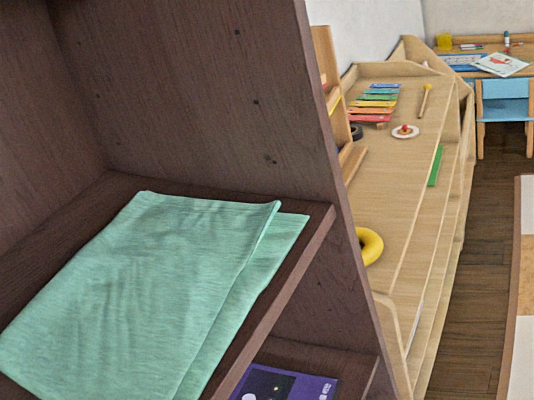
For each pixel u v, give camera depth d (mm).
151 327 212
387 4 1802
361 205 728
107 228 320
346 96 1214
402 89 1211
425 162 838
